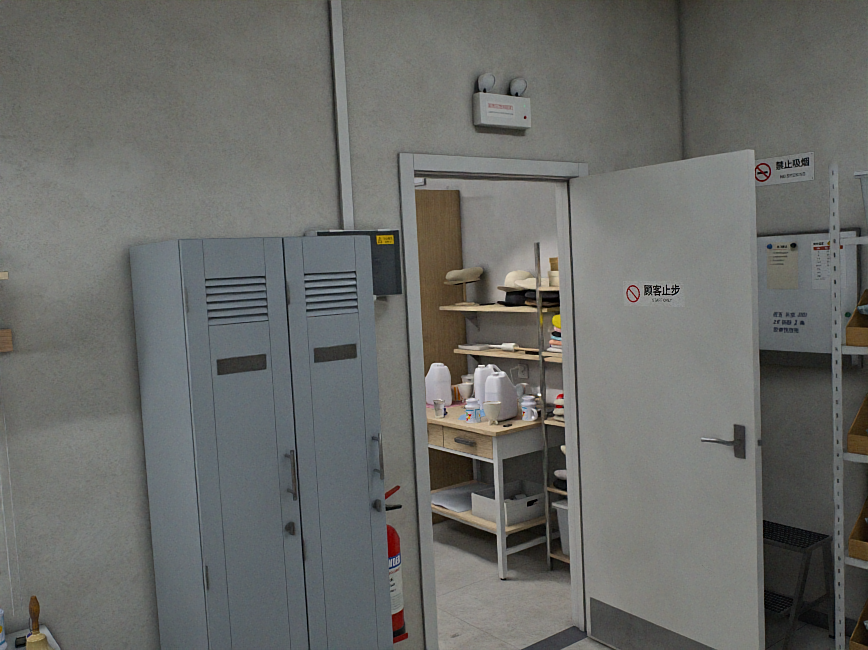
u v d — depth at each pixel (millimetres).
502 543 4254
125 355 2330
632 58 3677
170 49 2387
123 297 2322
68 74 2216
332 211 2738
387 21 2856
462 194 5308
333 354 2242
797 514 3603
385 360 2885
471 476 5456
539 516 4503
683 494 3072
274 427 2139
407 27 2909
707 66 3781
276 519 2149
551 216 4676
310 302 2206
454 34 3042
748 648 2886
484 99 3077
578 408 3565
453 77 3044
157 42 2363
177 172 2410
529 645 3532
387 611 2376
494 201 5061
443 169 3007
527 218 4837
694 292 2956
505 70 3203
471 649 3520
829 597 3414
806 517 3570
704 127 3821
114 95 2293
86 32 2242
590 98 3511
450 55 3032
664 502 3151
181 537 2151
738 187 2771
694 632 3081
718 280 2868
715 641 3003
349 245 2267
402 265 2921
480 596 4081
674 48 3865
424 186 5635
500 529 4245
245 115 2538
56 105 2200
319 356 2215
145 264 2204
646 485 3220
